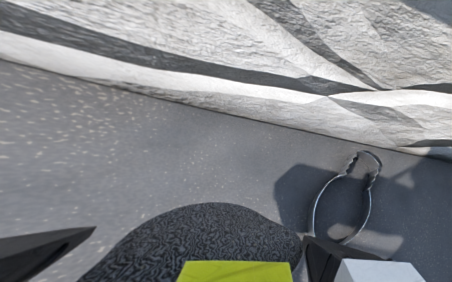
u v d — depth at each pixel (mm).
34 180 217
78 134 229
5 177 215
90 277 125
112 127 235
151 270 126
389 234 322
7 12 208
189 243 134
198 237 137
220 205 163
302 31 182
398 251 321
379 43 190
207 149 257
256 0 162
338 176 288
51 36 218
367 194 304
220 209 159
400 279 125
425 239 345
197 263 76
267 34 185
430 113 283
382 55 201
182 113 257
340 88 243
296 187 286
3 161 217
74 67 242
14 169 217
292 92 251
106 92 242
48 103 230
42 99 230
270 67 218
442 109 275
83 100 236
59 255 125
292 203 279
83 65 240
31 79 233
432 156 410
